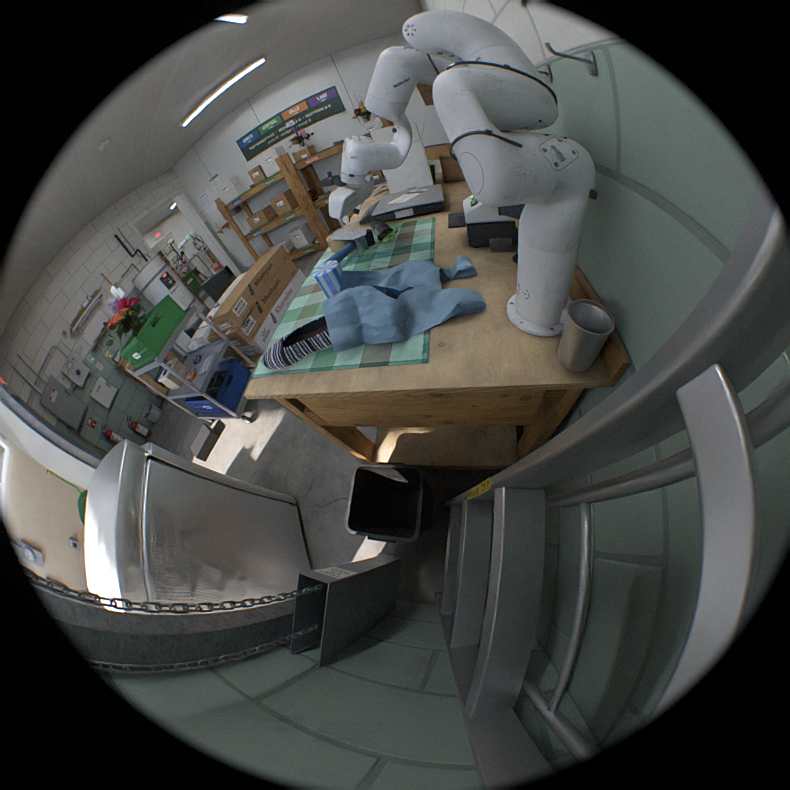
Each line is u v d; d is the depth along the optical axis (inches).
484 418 20.72
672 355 2.35
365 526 32.67
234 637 9.28
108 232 45.54
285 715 4.05
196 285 173.01
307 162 75.36
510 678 5.65
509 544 9.62
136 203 54.89
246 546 27.99
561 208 8.22
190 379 52.79
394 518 41.98
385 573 26.58
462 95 4.64
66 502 28.56
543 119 5.37
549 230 9.27
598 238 10.98
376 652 15.27
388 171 34.75
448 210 30.52
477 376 14.66
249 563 26.41
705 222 2.51
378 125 35.84
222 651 7.60
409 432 42.27
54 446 18.90
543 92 3.92
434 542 38.06
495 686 5.39
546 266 11.02
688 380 2.01
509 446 36.20
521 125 6.09
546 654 12.07
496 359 14.92
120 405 70.34
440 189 32.03
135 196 51.89
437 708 6.82
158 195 66.73
